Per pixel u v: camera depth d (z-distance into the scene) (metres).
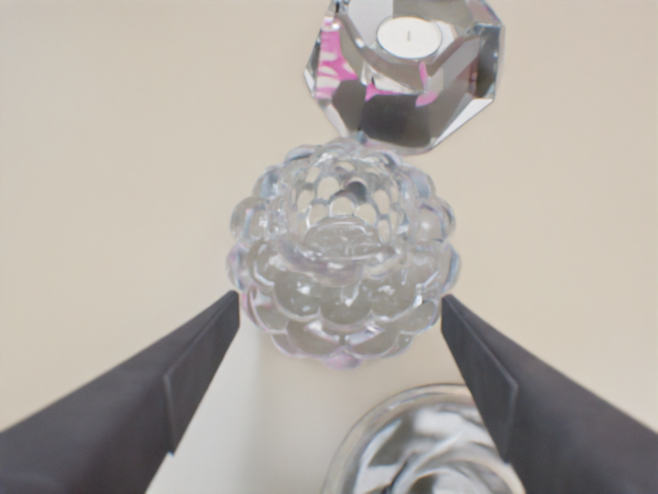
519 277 0.234
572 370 0.214
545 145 0.268
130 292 0.234
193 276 0.237
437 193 0.256
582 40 0.305
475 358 0.138
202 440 0.204
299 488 0.195
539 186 0.256
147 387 0.104
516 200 0.253
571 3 0.321
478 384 0.134
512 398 0.108
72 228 0.250
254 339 0.223
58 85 0.295
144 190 0.260
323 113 0.281
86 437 0.082
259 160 0.267
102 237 0.248
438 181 0.259
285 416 0.207
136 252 0.243
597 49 0.301
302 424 0.206
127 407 0.095
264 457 0.200
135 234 0.248
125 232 0.249
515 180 0.258
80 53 0.307
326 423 0.206
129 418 0.093
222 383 0.214
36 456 0.076
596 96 0.284
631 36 0.306
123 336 0.224
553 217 0.248
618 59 0.297
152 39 0.311
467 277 0.234
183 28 0.315
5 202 0.258
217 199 0.256
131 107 0.286
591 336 0.220
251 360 0.218
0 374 0.217
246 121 0.279
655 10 0.317
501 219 0.248
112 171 0.266
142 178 0.263
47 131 0.279
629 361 0.215
